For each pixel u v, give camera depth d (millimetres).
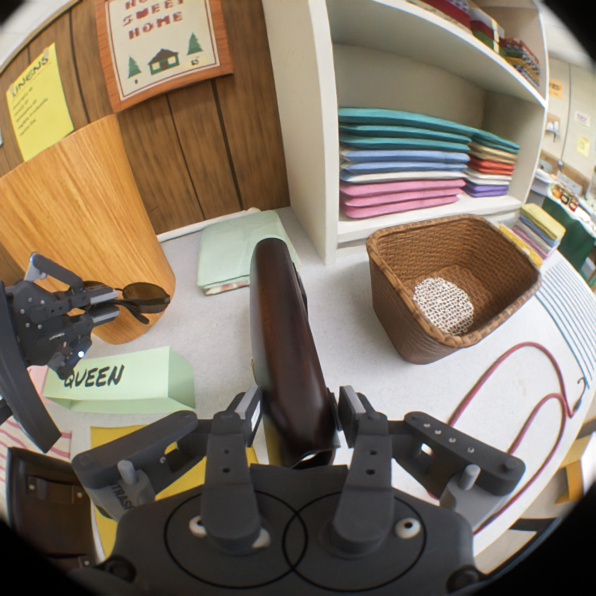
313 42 134
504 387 149
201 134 381
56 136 240
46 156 98
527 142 264
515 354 172
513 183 381
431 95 353
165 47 207
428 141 256
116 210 207
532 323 190
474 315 232
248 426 82
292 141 344
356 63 302
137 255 255
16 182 80
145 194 434
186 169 425
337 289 319
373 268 223
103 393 161
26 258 125
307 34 134
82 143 132
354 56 289
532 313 202
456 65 222
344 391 104
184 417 69
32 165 88
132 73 221
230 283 331
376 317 273
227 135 397
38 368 177
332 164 238
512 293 198
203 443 66
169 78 257
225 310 315
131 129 321
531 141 247
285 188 516
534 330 180
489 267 245
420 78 321
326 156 230
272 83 335
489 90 295
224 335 283
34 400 53
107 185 184
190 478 143
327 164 237
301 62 181
